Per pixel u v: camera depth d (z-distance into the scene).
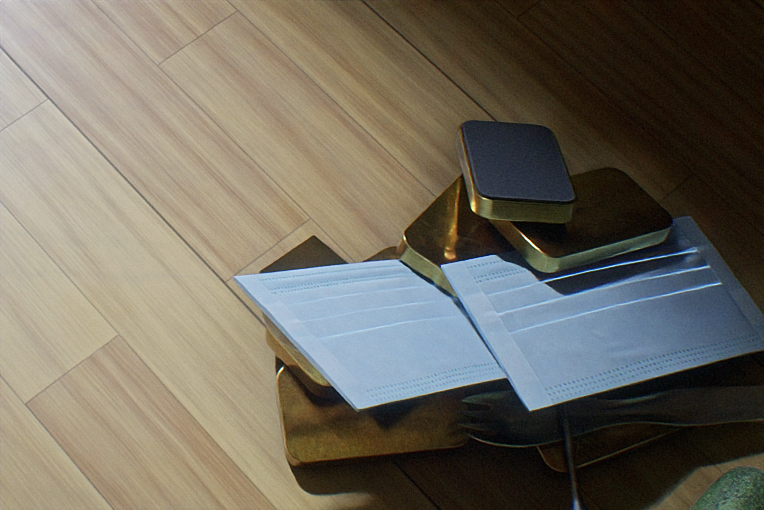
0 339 0.860
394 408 0.819
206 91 0.943
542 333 0.805
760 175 0.904
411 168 0.912
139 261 0.883
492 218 0.833
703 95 0.935
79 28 0.969
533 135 0.898
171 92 0.943
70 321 0.865
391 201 0.900
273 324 0.770
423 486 0.810
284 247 0.886
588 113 0.929
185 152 0.921
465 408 0.818
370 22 0.968
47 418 0.835
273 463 0.819
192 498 0.809
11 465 0.821
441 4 0.974
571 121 0.927
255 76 0.948
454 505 0.804
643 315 0.824
